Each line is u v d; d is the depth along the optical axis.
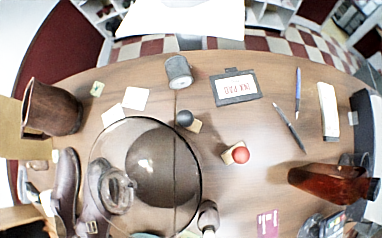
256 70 0.278
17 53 0.254
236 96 0.261
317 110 0.249
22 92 0.424
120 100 0.308
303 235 0.206
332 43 1.115
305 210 0.224
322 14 0.784
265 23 1.136
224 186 0.258
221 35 0.261
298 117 0.255
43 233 0.392
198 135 0.276
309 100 0.255
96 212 0.227
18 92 0.381
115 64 0.325
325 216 0.208
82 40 0.964
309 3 0.750
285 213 0.232
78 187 0.289
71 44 0.837
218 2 0.270
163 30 0.275
